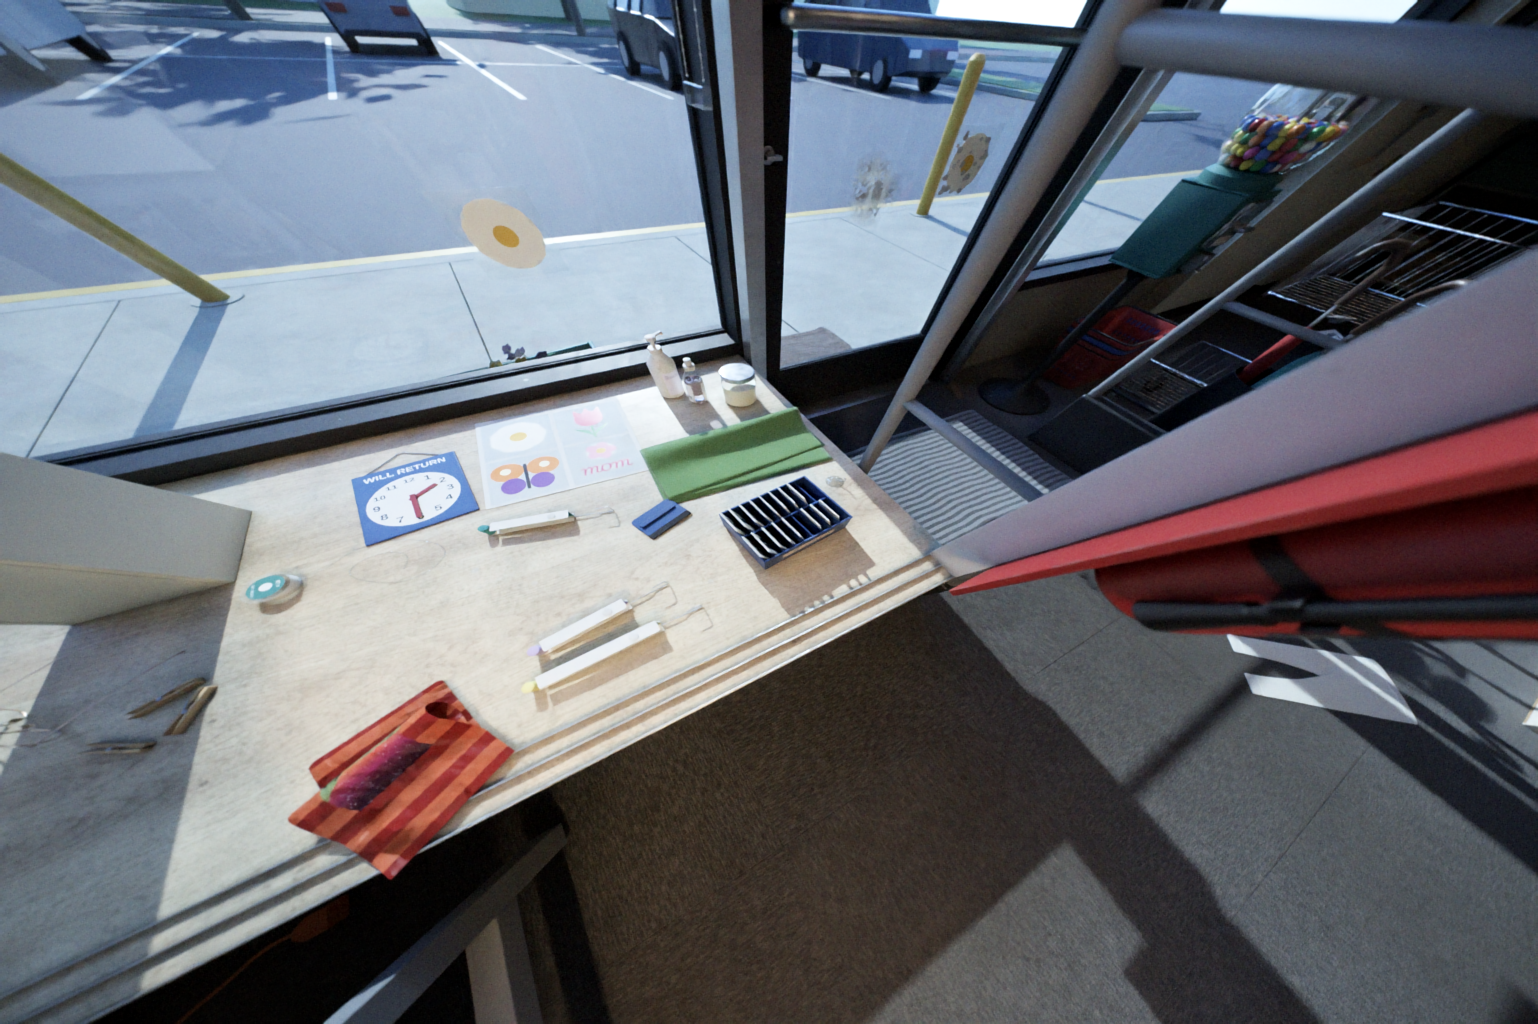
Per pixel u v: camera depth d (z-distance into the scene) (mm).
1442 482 131
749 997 612
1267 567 203
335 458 721
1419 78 163
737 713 854
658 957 632
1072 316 1739
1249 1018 626
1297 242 730
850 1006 612
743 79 479
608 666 525
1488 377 158
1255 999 639
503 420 804
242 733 459
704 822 739
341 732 464
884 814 760
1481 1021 637
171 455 655
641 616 570
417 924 640
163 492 547
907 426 1478
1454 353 161
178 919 368
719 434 765
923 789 788
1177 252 939
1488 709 946
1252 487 242
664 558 630
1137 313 1578
